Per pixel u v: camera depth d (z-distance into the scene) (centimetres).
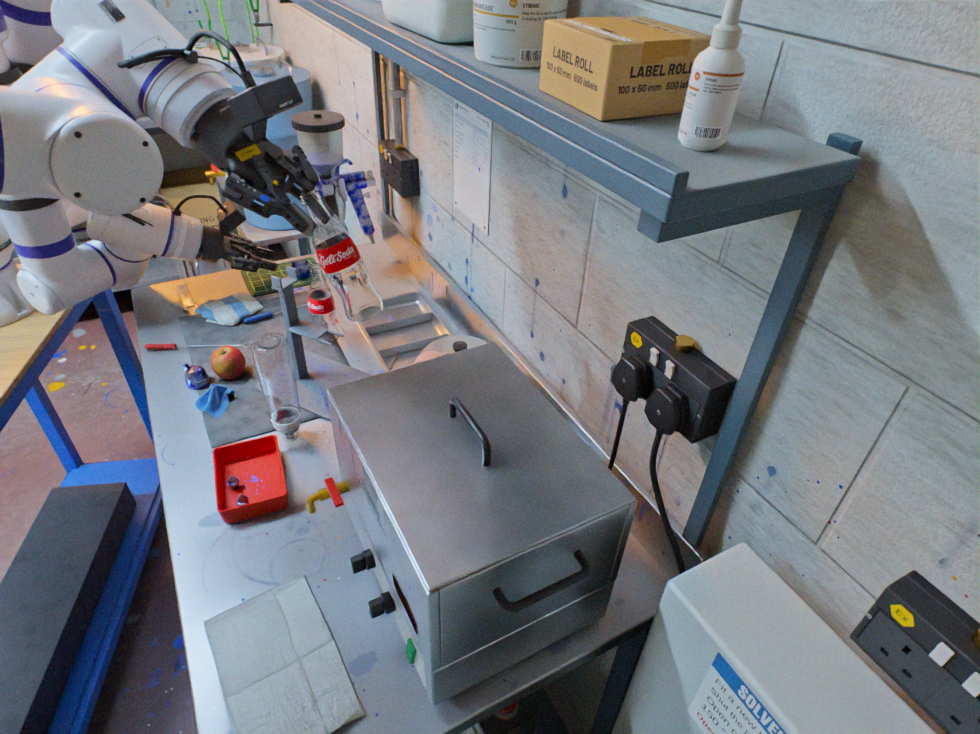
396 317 137.1
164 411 110.7
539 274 101.9
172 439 105.3
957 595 53.1
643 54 49.7
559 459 71.0
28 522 197.4
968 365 47.5
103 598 161.9
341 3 87.2
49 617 146.7
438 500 65.5
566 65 54.2
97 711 153.9
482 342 111.8
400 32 71.8
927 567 54.9
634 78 50.6
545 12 62.9
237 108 67.9
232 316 132.3
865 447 57.2
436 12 72.0
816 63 51.7
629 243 79.4
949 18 42.6
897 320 51.4
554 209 92.8
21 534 193.8
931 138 45.6
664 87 52.4
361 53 149.6
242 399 113.7
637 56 49.6
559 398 103.9
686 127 46.2
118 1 68.8
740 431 67.8
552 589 62.7
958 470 50.2
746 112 58.9
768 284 61.9
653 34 51.7
